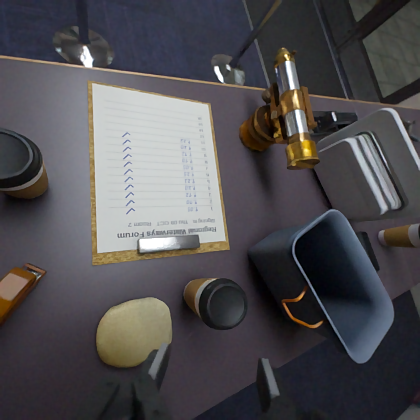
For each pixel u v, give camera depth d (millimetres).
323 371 1536
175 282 364
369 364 1723
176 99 432
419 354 1993
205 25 1760
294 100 384
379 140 427
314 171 554
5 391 259
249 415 1268
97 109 366
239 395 1268
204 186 417
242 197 453
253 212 457
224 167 451
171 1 1668
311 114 401
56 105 346
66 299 300
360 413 1590
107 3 1445
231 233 425
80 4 1070
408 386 1850
